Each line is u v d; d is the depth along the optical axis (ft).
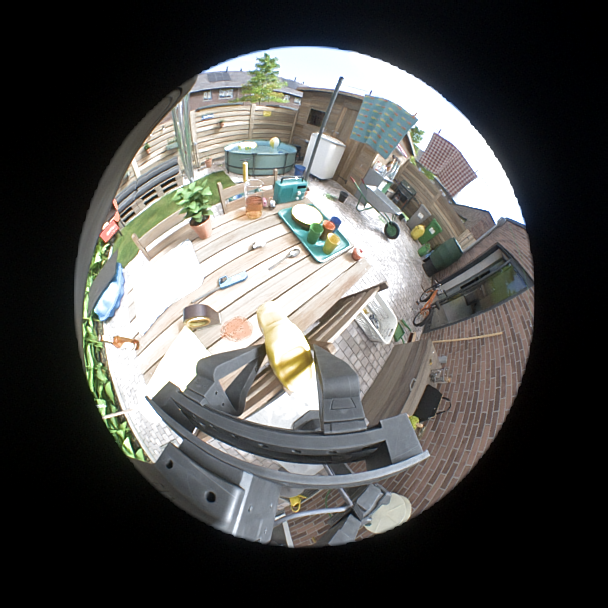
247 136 6.499
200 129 3.395
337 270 2.250
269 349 0.353
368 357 4.454
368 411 3.004
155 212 3.833
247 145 5.737
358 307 1.788
